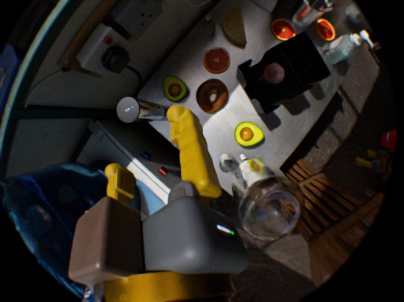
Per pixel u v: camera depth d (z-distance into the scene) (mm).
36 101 249
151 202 451
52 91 273
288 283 1348
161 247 59
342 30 466
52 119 319
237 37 499
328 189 585
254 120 533
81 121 427
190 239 55
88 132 469
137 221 73
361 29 447
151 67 554
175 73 559
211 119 550
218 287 50
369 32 1113
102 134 460
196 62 548
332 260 269
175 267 51
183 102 559
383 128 1152
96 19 242
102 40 254
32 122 267
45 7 965
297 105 511
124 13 247
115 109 551
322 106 498
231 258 60
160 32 444
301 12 424
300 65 445
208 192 92
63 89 297
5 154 221
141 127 689
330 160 1267
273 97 515
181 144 127
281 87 510
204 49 543
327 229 382
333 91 489
